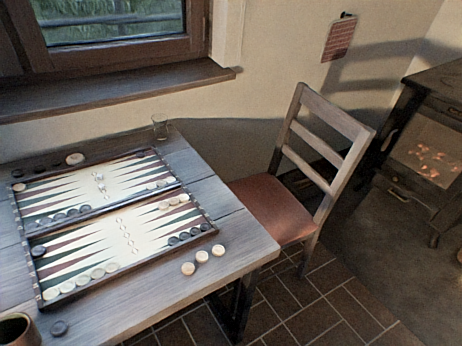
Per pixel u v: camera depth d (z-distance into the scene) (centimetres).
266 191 143.5
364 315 156.3
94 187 101.7
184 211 97.2
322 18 148.8
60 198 97.4
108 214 94.2
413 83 159.3
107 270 80.1
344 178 115.8
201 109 143.1
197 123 147.0
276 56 147.7
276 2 130.6
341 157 116.2
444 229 174.1
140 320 73.7
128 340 140.1
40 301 73.3
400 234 194.0
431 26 198.8
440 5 191.4
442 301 164.8
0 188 99.7
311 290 163.3
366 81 199.6
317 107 120.7
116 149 117.6
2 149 110.0
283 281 165.7
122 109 122.8
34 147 114.7
